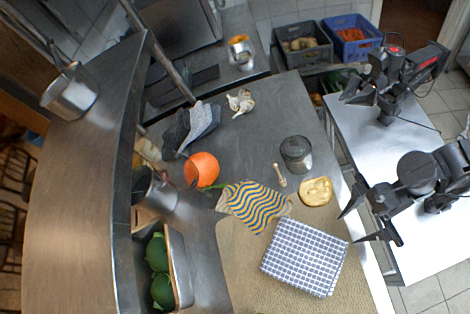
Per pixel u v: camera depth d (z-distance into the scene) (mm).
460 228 675
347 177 1587
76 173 242
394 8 2284
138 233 479
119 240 229
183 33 664
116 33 485
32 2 200
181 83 555
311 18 1164
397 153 739
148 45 351
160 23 575
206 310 517
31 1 197
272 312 516
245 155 622
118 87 289
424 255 655
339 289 529
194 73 713
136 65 308
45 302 191
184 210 583
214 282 535
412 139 754
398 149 743
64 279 200
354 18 1189
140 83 321
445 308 1366
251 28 812
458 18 1318
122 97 279
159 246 481
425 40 2068
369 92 469
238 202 562
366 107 790
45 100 225
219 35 750
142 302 444
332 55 1130
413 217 683
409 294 1393
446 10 2282
